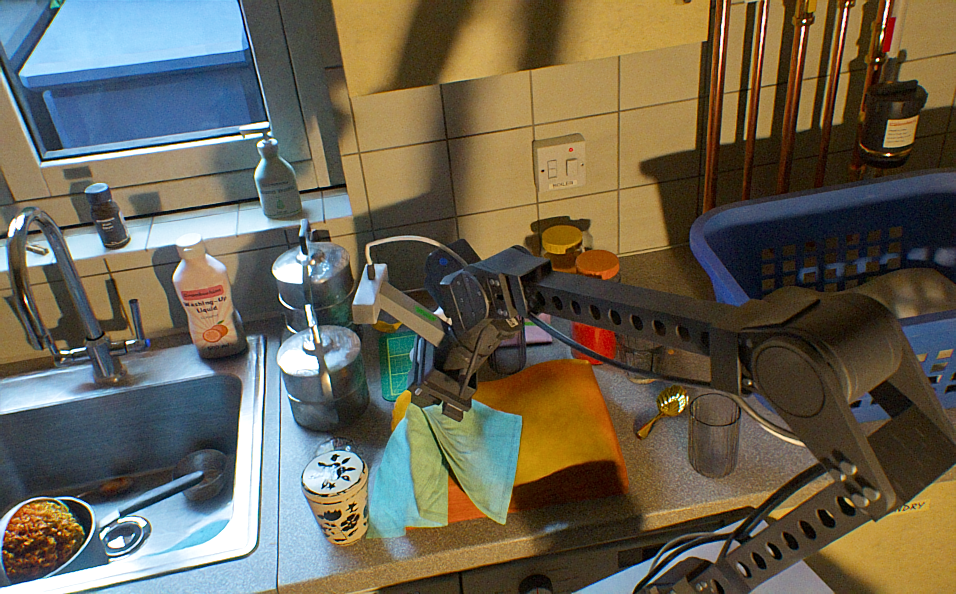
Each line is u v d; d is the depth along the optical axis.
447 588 1.293
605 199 1.690
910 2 1.587
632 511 1.240
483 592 1.310
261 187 1.597
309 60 1.586
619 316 0.858
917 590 1.443
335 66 1.476
